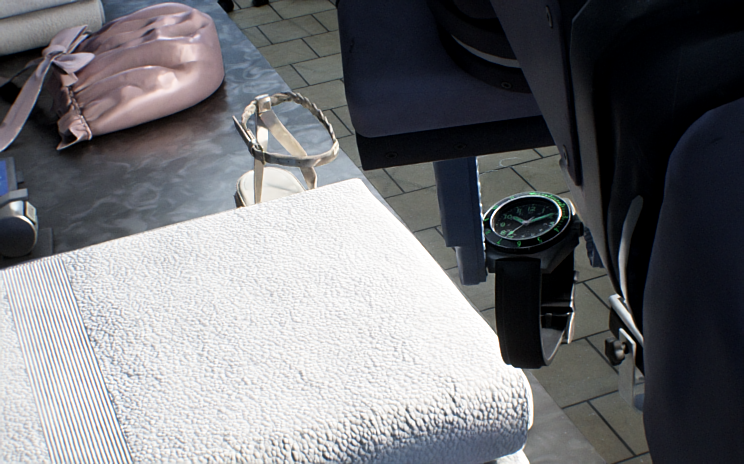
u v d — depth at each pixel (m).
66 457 0.646
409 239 0.808
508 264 0.579
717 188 0.169
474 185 0.521
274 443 0.645
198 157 1.441
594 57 0.205
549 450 0.975
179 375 0.695
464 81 0.443
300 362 0.696
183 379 0.692
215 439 0.648
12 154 1.494
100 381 0.698
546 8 0.233
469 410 0.668
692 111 0.184
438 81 0.443
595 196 0.226
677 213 0.175
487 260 0.583
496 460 0.707
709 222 0.169
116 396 0.684
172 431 0.655
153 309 0.751
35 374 0.709
